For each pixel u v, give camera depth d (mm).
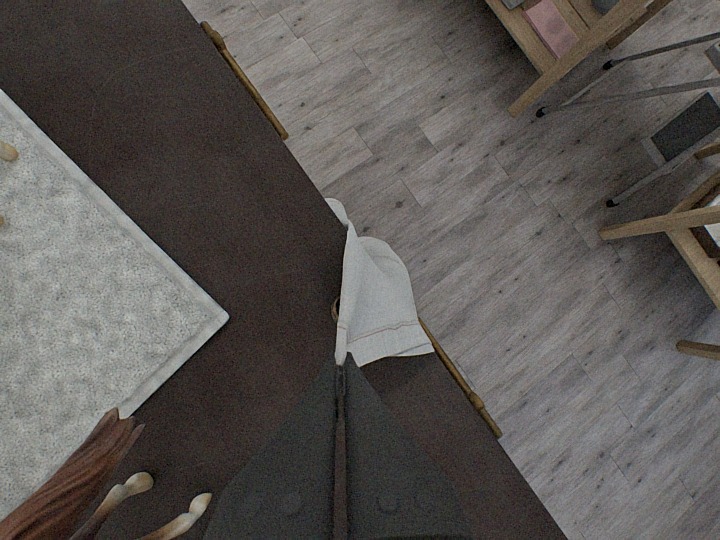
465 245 1089
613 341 1117
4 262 167
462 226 1093
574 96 1075
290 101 1066
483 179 1115
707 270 907
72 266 170
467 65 1144
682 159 862
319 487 58
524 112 1152
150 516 168
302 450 67
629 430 1097
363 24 1116
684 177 1202
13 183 170
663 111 1216
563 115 1168
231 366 178
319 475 61
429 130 1109
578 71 1190
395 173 1084
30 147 173
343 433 181
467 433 189
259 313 182
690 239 909
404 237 1069
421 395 188
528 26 990
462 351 1058
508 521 187
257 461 64
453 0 1160
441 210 1090
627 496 1077
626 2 672
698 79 1246
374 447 68
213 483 172
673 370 1132
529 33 988
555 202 1136
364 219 1060
